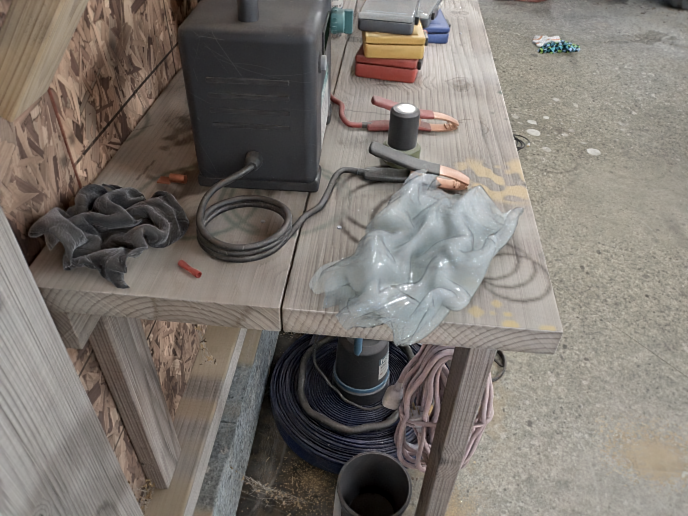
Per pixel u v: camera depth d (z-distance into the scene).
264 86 0.689
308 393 1.596
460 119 0.974
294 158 0.754
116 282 0.643
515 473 1.508
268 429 1.587
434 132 0.937
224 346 1.407
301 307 0.632
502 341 0.633
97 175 0.824
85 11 0.752
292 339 1.835
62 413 0.664
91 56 0.778
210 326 1.455
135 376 0.921
